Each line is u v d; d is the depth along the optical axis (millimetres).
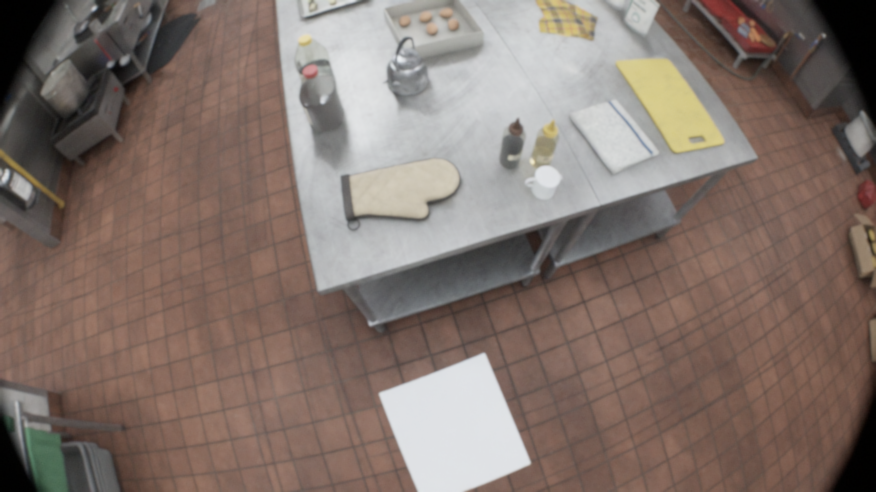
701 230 2095
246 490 1675
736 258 2026
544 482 1678
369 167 1211
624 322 1931
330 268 1104
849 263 1968
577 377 1849
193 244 2151
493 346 1918
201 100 2569
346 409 1829
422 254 1111
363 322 1974
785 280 1959
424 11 1477
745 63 2676
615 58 1378
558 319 1951
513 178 1185
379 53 1393
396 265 1102
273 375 1888
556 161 1204
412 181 1144
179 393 1847
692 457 1654
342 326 1970
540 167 1114
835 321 1826
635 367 1848
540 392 1833
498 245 1824
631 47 1407
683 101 1288
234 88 2582
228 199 2245
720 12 2592
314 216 1160
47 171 2098
